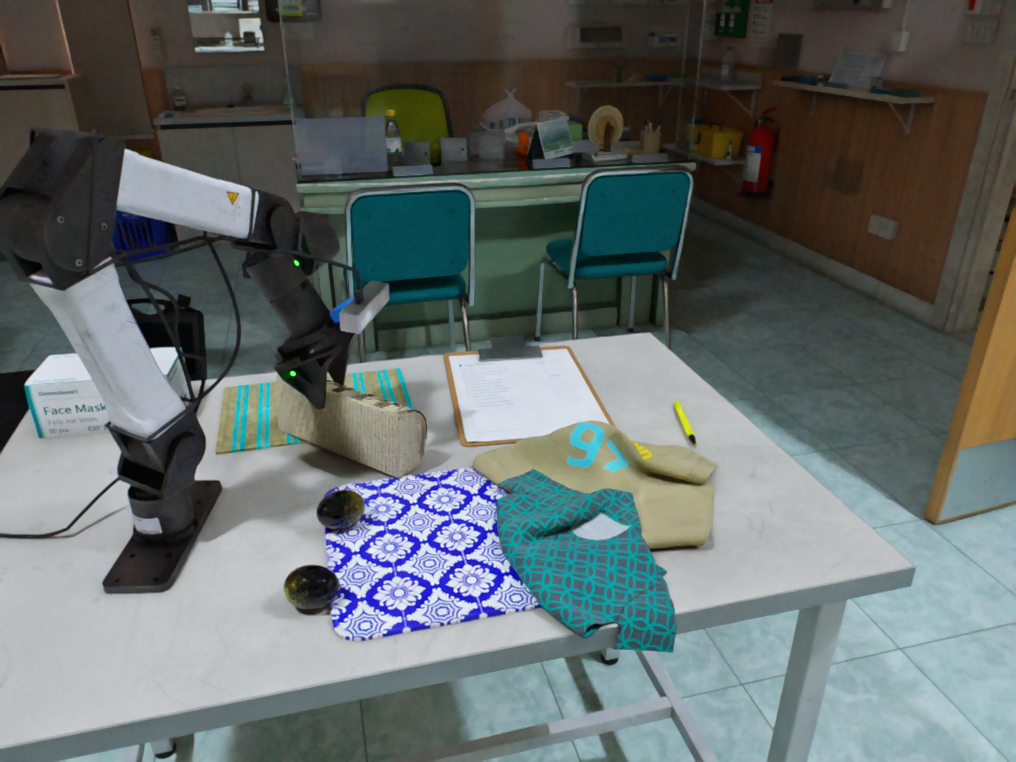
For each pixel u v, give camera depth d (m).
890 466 2.426
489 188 2.890
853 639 1.762
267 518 0.919
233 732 1.543
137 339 0.772
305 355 0.958
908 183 3.513
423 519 0.908
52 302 0.715
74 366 1.114
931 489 2.130
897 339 3.353
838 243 4.026
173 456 0.823
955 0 3.165
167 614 0.774
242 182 4.573
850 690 1.631
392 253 2.452
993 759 1.480
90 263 0.687
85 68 4.482
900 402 2.818
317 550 0.864
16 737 0.643
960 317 3.391
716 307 3.721
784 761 1.005
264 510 0.934
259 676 0.701
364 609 0.772
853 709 1.587
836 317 3.594
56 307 0.717
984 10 3.029
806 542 0.873
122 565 0.826
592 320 3.455
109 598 0.795
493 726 1.553
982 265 3.313
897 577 0.834
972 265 3.287
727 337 3.381
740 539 0.879
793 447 2.534
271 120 4.456
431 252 2.488
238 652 0.727
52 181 0.668
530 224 3.210
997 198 3.181
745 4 4.590
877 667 1.687
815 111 4.083
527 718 1.570
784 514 0.922
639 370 1.290
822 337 3.377
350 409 0.993
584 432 0.962
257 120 4.437
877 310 3.675
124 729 0.658
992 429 2.045
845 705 1.596
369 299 0.930
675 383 1.245
